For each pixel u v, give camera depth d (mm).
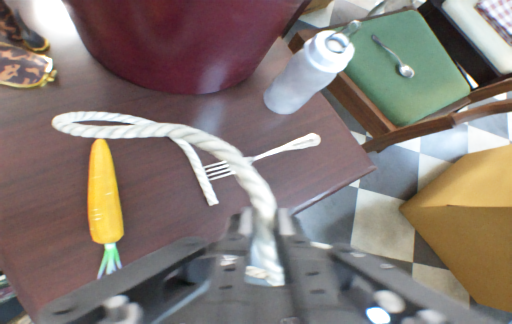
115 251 292
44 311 74
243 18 239
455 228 1007
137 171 334
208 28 241
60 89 336
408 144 1308
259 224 153
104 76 356
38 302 273
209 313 68
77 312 75
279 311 79
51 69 332
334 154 424
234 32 256
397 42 759
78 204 306
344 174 419
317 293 82
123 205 319
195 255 109
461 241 1021
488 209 849
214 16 227
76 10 259
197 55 282
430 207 1041
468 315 79
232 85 396
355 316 78
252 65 364
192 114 376
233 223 145
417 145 1323
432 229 1098
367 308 103
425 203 1079
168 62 294
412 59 756
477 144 1449
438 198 1061
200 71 317
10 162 299
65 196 305
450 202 983
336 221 1082
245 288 80
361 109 725
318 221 1060
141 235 316
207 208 346
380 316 95
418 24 814
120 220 297
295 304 82
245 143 386
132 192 326
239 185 366
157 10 218
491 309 1176
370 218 1131
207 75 330
